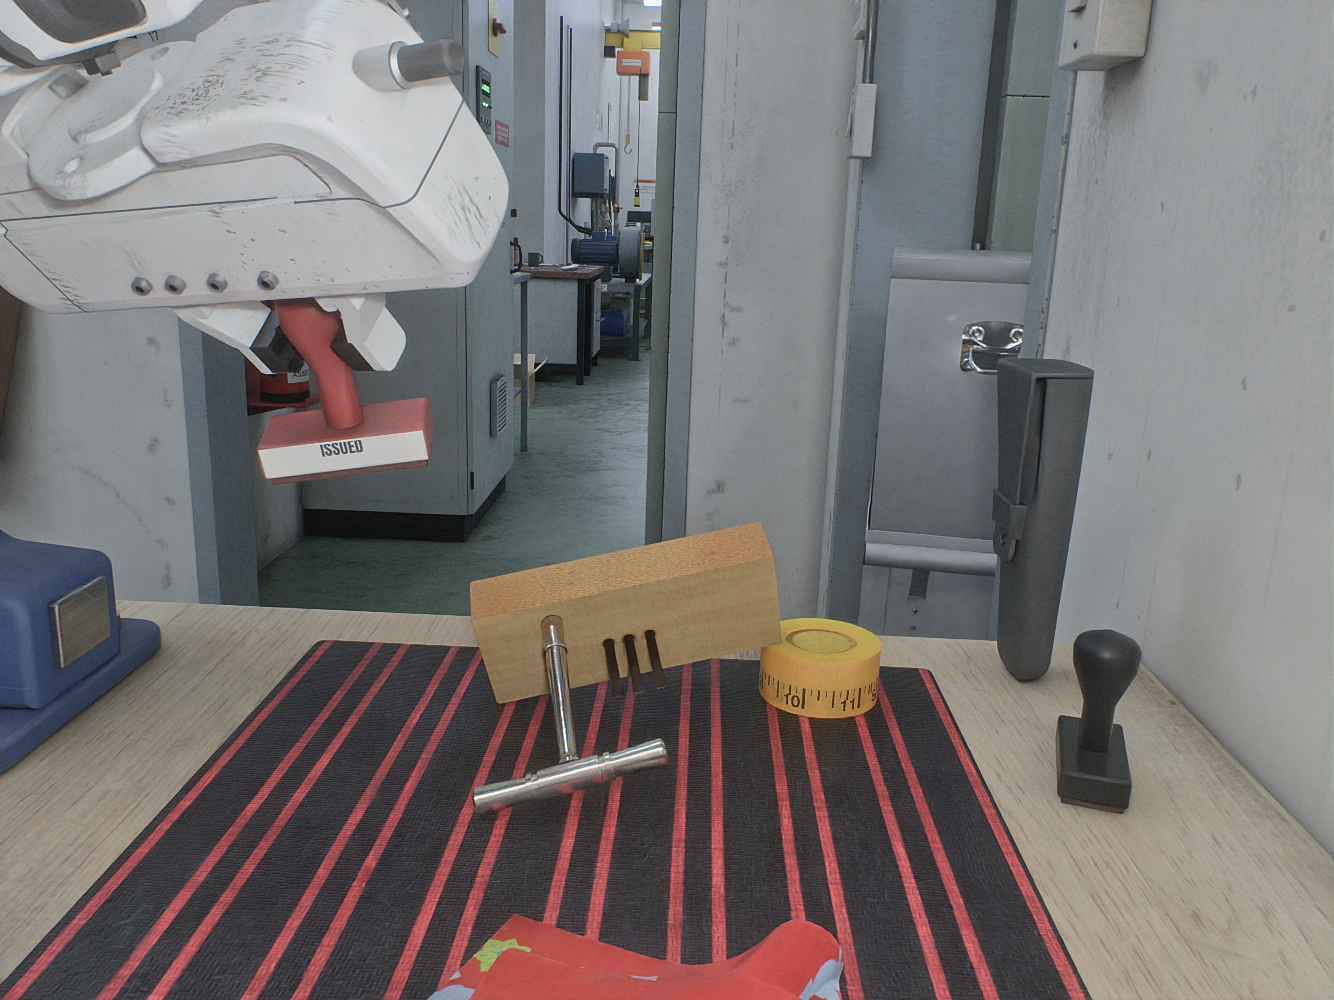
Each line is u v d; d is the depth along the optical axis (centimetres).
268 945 37.5
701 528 238.8
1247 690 53.9
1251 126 55.9
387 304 359.2
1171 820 47.8
